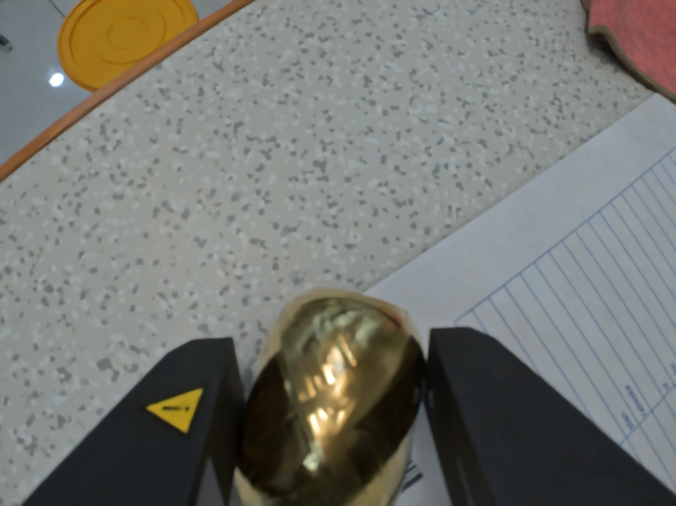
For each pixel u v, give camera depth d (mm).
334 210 148
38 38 1025
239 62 158
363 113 159
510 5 182
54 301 130
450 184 156
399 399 94
